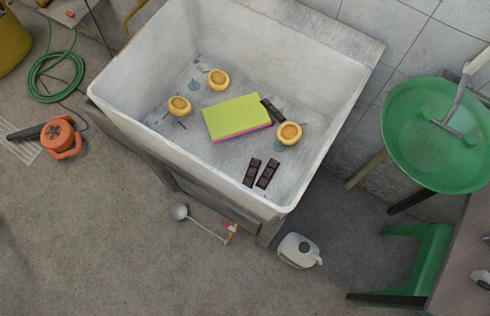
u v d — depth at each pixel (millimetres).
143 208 1543
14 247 1472
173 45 959
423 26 693
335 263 1455
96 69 1811
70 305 1386
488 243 743
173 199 1558
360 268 1446
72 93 1757
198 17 964
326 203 1551
